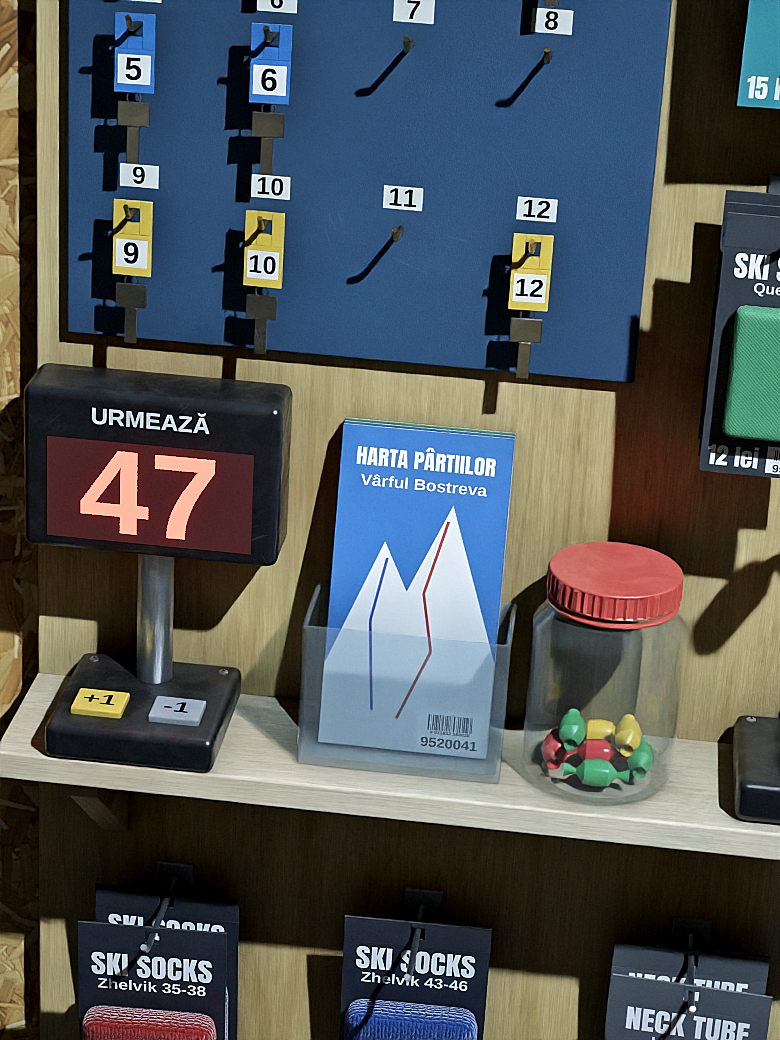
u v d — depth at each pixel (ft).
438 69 4.379
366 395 4.668
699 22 4.319
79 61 4.451
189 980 4.963
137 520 4.629
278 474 4.569
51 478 4.615
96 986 4.988
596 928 5.071
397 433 4.645
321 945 5.166
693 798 4.653
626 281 4.492
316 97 4.425
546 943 5.099
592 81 4.355
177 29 4.406
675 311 4.531
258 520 4.602
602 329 4.534
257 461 4.555
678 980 4.987
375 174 4.469
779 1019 5.105
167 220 4.550
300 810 5.043
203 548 4.636
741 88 4.177
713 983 4.982
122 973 4.966
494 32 4.342
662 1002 4.849
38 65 4.489
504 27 4.336
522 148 4.418
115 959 4.949
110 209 4.554
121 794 4.990
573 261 4.489
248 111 4.450
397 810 4.623
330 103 4.427
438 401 4.655
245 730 4.805
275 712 4.881
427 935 4.998
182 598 4.883
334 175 4.478
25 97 4.571
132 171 4.519
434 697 4.709
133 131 4.426
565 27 4.322
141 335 4.645
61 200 4.586
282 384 4.629
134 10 4.402
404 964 5.040
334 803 4.633
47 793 5.098
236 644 4.910
